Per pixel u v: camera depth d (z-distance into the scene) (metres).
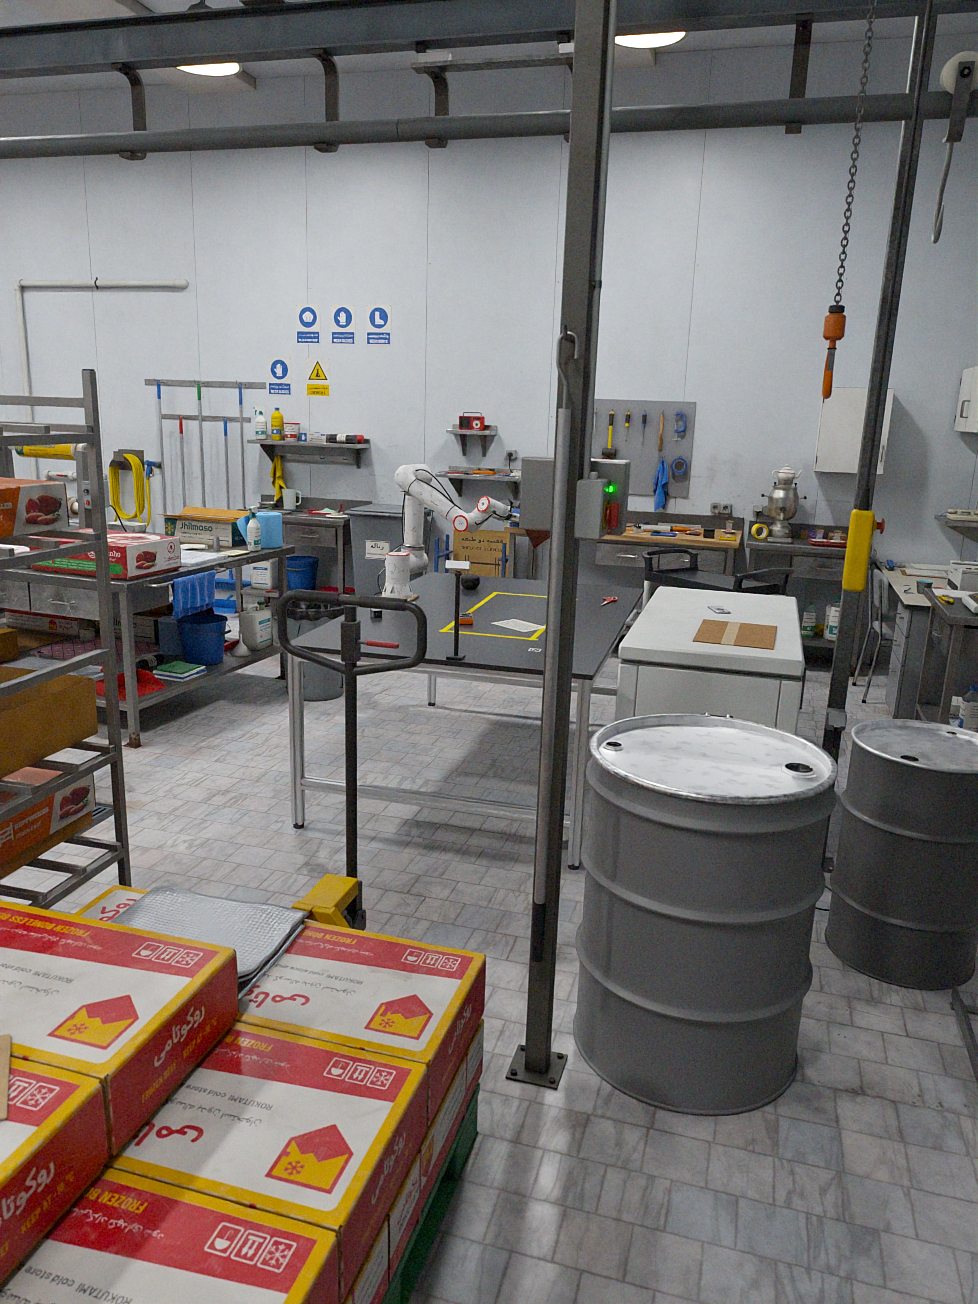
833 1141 2.340
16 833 2.472
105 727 5.073
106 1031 1.633
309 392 7.658
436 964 2.162
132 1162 1.575
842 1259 2.013
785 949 2.351
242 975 2.023
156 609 6.040
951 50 5.951
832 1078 2.564
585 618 4.391
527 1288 1.922
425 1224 2.042
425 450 7.507
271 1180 1.548
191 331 7.820
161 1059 1.674
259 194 7.391
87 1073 1.534
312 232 7.346
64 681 2.672
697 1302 1.904
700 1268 1.980
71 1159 1.461
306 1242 1.436
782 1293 1.930
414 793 3.785
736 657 3.445
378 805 4.206
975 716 4.633
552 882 2.389
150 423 8.125
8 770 2.368
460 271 7.105
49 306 8.129
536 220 6.871
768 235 6.479
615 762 2.456
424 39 2.609
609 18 1.922
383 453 7.609
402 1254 1.818
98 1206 1.487
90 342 8.101
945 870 2.875
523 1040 2.676
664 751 2.548
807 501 6.811
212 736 4.992
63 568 4.692
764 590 5.104
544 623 4.261
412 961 2.171
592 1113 2.407
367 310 7.368
